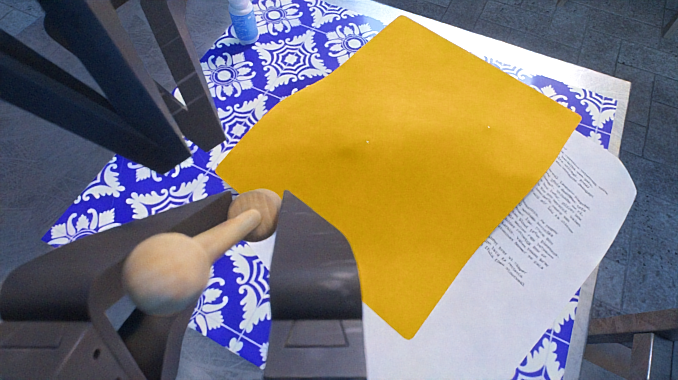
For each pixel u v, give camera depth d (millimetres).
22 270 74
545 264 266
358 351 66
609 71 1168
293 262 76
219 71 351
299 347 67
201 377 238
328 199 270
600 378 749
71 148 318
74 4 69
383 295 257
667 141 1050
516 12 1291
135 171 303
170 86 348
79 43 74
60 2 69
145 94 83
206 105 139
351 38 370
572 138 311
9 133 326
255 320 251
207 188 296
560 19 1275
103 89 81
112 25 78
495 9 1298
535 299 256
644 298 857
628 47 1215
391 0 1320
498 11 1293
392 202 268
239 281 263
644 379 442
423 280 260
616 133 319
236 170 296
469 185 270
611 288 867
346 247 83
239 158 298
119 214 286
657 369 443
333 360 64
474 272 264
